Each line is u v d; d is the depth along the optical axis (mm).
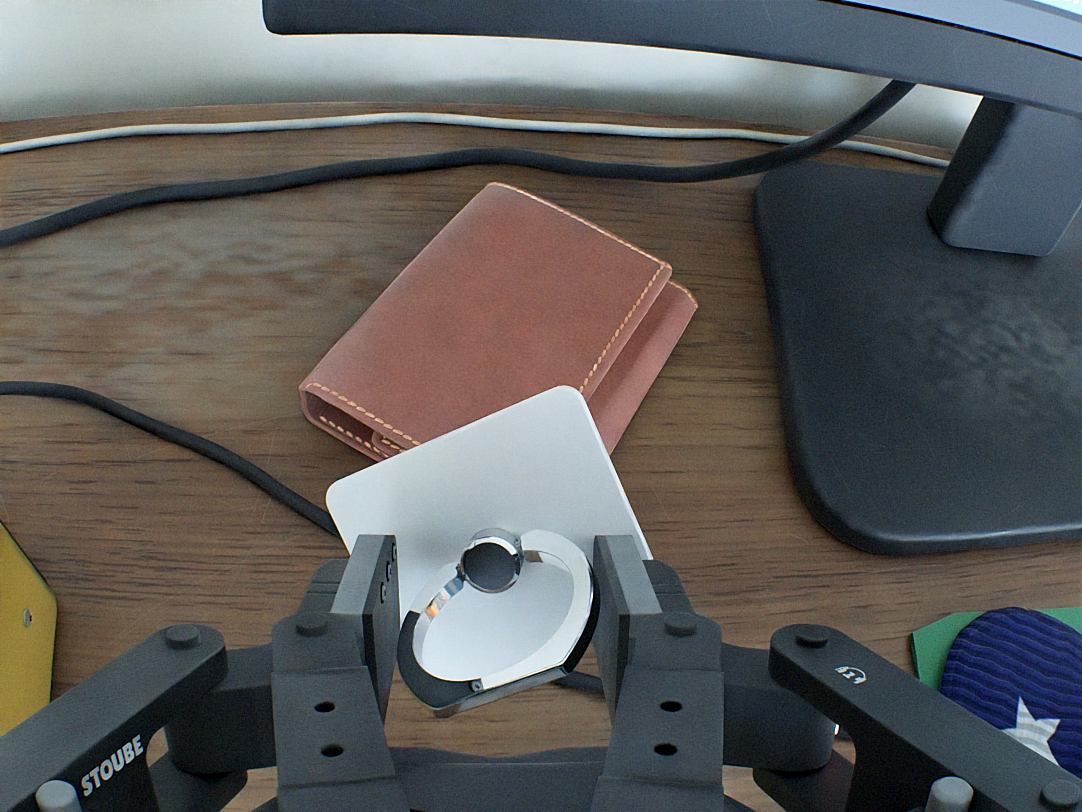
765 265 330
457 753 101
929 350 312
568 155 360
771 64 395
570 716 231
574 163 347
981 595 270
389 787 79
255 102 379
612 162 361
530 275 293
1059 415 305
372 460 266
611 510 179
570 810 90
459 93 392
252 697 118
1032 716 238
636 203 349
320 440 267
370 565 152
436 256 291
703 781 86
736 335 317
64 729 92
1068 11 200
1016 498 280
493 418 177
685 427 291
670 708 102
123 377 268
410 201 331
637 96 404
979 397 303
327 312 295
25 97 347
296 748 88
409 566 183
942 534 268
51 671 205
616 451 281
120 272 292
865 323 314
